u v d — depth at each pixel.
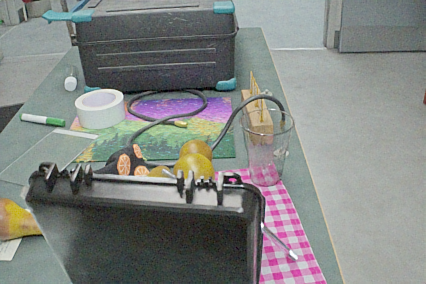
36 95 1.182
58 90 1.203
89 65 1.094
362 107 2.780
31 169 0.860
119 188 0.388
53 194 0.389
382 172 2.159
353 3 3.429
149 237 0.401
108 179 0.392
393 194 2.003
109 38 1.058
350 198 1.998
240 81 1.193
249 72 1.246
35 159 0.892
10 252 0.659
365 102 2.840
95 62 1.090
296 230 0.682
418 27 3.544
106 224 0.397
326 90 3.019
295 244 0.656
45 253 0.659
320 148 2.380
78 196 0.385
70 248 0.437
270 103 1.071
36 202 0.391
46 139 0.962
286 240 0.665
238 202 0.367
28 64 3.783
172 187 0.384
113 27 1.045
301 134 2.517
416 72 3.264
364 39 3.591
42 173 0.403
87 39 1.058
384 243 1.733
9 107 1.698
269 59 1.330
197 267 0.425
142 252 0.421
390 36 3.582
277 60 3.547
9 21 5.022
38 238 0.688
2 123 1.719
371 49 3.639
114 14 1.031
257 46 1.438
